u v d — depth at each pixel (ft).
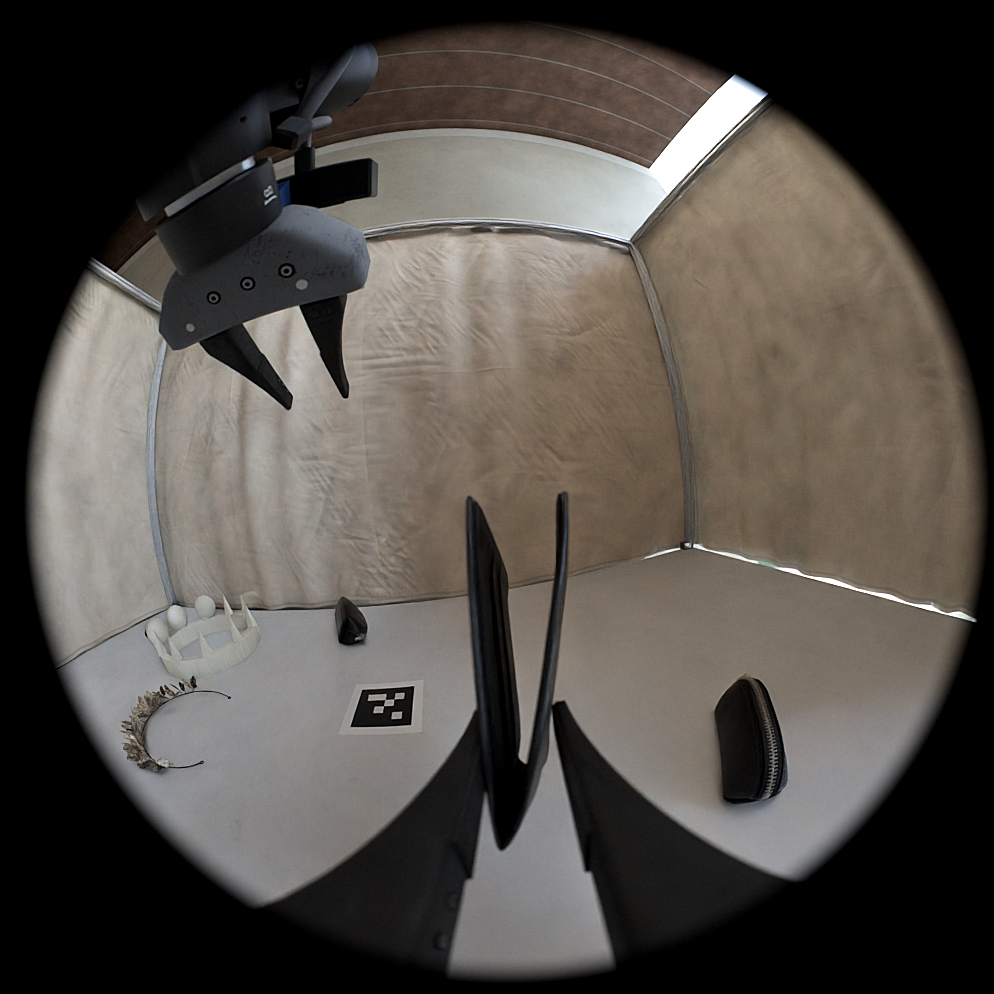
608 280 1.913
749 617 0.933
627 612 1.300
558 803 0.401
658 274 1.807
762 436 1.358
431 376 1.728
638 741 0.541
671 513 2.135
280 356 1.522
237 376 1.451
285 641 1.163
